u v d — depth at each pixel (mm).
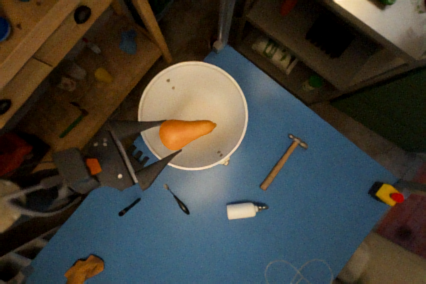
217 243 640
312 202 649
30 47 556
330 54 967
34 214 147
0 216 134
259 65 1313
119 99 1226
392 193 592
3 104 626
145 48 1205
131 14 1402
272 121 669
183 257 637
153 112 438
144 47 1205
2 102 624
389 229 1359
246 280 631
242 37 1463
